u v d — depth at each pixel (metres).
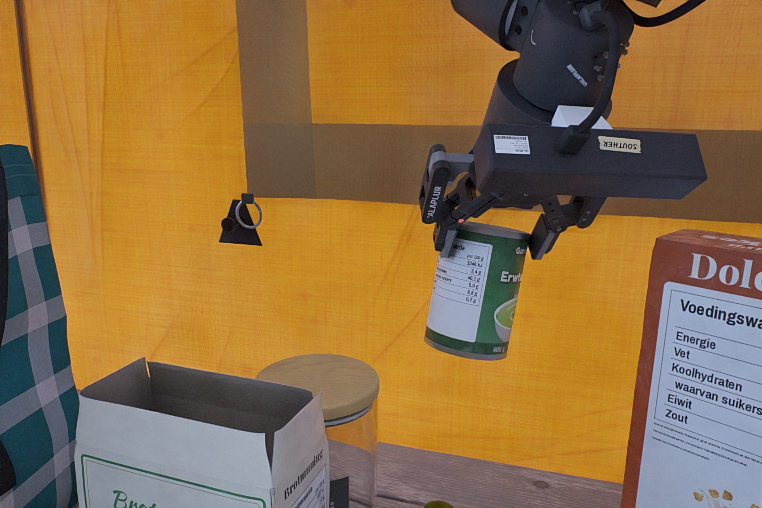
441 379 0.713
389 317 0.718
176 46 0.724
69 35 0.766
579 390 0.669
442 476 0.635
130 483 0.337
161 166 0.768
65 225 0.833
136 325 0.834
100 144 0.787
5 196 0.372
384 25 0.634
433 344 0.502
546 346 0.669
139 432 0.329
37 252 0.497
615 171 0.312
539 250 0.486
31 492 0.490
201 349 0.812
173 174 0.765
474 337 0.484
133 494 0.338
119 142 0.778
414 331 0.712
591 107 0.344
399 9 0.625
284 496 0.316
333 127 0.680
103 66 0.761
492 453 0.715
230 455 0.310
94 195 0.808
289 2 0.659
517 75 0.362
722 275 0.430
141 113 0.759
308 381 0.466
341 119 0.676
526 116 0.353
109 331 0.851
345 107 0.671
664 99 0.573
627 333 0.640
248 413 0.386
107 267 0.828
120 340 0.848
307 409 0.334
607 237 0.626
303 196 0.709
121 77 0.756
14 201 0.472
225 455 0.311
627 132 0.323
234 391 0.380
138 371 0.394
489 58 0.606
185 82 0.731
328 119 0.679
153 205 0.784
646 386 0.484
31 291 0.487
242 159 0.731
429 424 0.732
